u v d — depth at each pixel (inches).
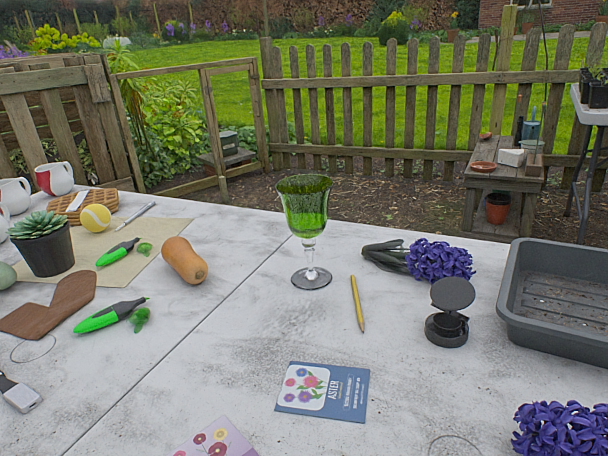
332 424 18.67
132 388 21.81
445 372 20.78
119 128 112.91
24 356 24.56
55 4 849.59
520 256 27.53
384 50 501.85
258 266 31.66
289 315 25.88
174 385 21.53
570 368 20.34
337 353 22.59
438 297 22.20
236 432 18.64
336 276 29.35
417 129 176.98
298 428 18.63
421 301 26.01
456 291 22.14
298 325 24.96
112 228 39.98
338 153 129.82
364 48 114.68
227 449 17.91
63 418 20.24
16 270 34.04
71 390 21.83
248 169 137.77
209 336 24.75
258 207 116.78
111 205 43.07
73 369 23.22
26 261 31.94
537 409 15.89
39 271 32.14
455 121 112.59
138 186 117.28
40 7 834.78
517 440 16.63
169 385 21.56
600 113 63.22
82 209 41.43
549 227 92.34
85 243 37.50
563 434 15.06
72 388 21.95
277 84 128.76
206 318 26.34
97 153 108.25
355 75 339.77
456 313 21.64
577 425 15.60
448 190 115.95
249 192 127.84
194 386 21.36
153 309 27.67
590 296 24.98
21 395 21.29
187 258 29.64
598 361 20.03
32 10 826.37
